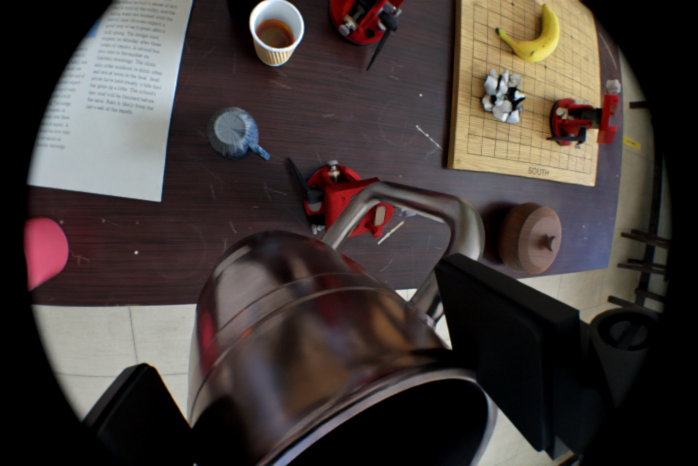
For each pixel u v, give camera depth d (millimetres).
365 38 386
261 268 105
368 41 389
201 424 67
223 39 345
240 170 379
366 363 62
